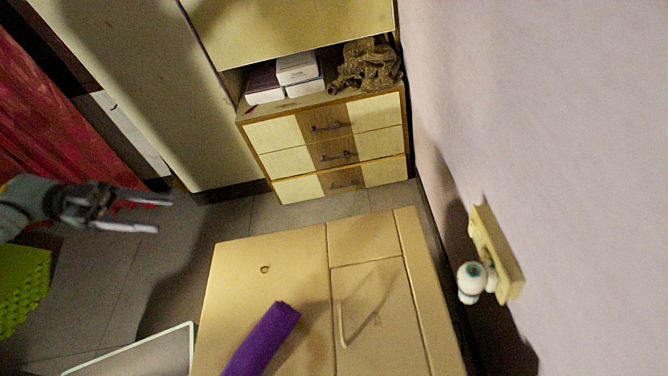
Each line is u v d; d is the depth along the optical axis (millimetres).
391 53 1201
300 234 828
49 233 1868
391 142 1437
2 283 1596
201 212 1748
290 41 1190
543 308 489
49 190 537
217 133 1455
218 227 1654
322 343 642
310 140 1385
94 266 1637
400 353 604
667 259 253
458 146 773
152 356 1017
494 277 559
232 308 728
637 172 264
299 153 1431
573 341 420
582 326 392
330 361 617
